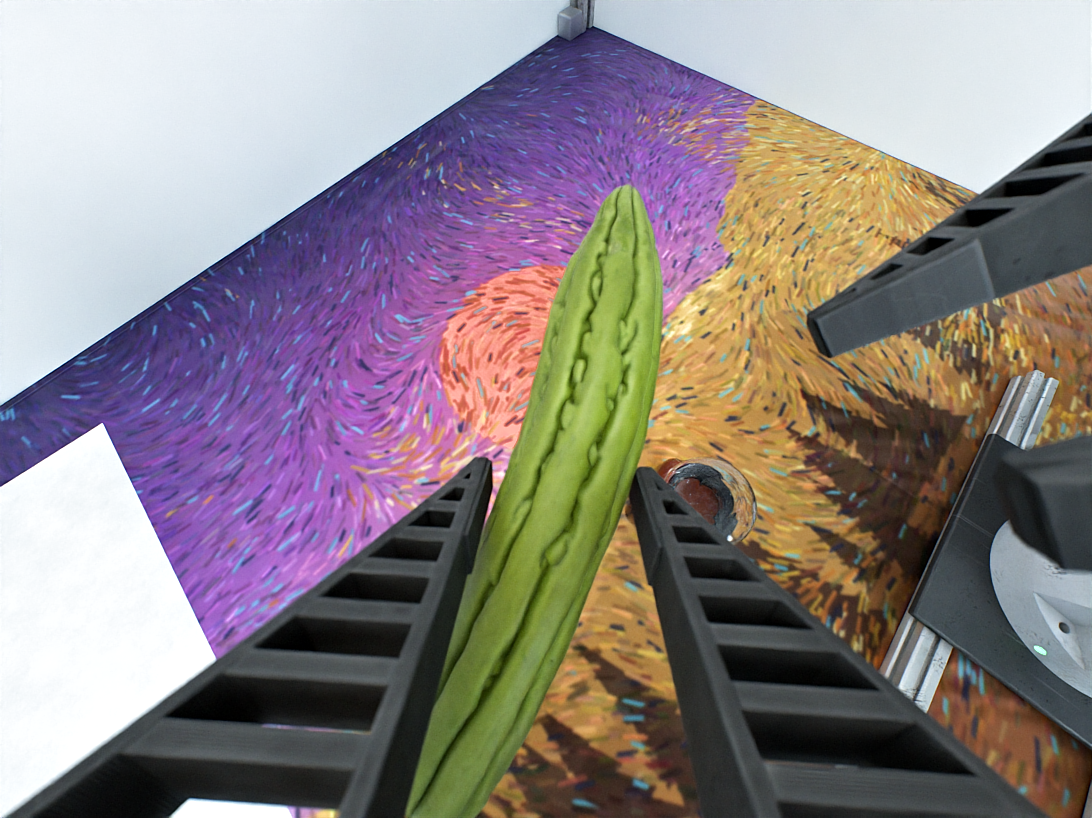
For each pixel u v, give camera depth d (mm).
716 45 487
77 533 301
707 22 477
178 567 290
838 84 437
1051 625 225
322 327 372
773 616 65
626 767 240
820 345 85
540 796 236
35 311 324
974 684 254
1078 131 76
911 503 299
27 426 337
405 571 65
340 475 315
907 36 378
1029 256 67
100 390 349
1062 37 323
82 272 331
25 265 304
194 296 389
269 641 54
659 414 331
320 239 416
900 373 343
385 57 408
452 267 398
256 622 275
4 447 330
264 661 51
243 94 339
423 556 75
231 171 367
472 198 437
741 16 451
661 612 73
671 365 350
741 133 472
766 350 354
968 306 73
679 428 326
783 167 448
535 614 80
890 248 398
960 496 280
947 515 295
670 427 327
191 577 287
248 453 324
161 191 338
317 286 392
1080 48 321
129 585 285
